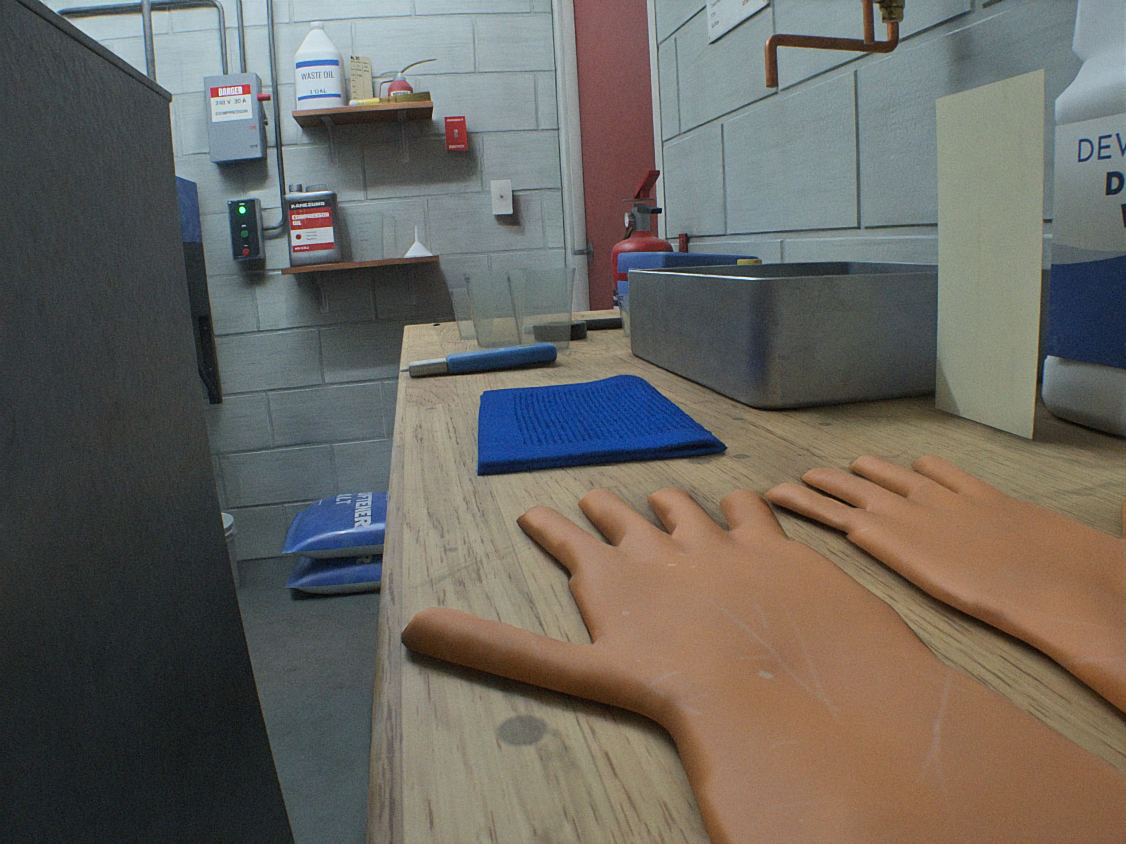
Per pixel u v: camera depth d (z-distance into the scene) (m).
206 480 0.347
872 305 0.462
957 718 0.138
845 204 0.881
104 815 0.195
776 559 0.226
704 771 0.141
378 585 2.279
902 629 0.180
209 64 2.209
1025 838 0.111
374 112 2.192
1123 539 0.225
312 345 2.473
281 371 2.471
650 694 0.167
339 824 1.296
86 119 0.229
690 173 1.371
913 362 0.477
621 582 0.223
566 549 0.255
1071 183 0.363
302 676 1.820
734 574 0.217
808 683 0.165
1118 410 0.350
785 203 1.030
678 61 1.354
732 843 0.121
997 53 0.599
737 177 1.174
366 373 2.528
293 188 2.258
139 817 0.218
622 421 0.443
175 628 0.279
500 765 0.155
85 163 0.228
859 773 0.129
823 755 0.136
